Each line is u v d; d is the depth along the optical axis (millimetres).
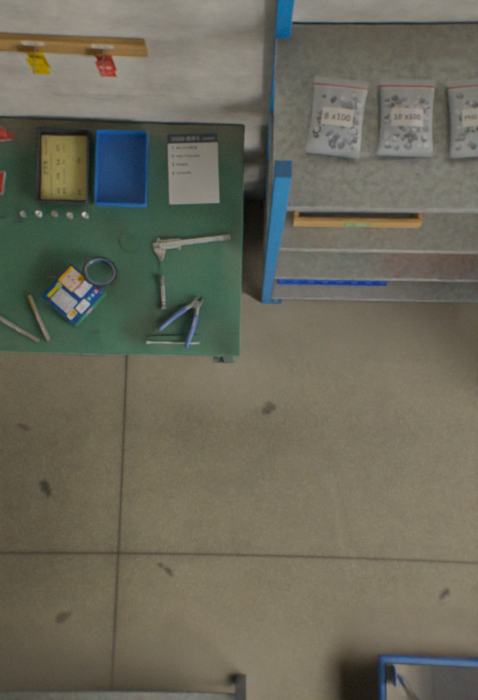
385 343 3168
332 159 1802
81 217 2402
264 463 3122
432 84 1800
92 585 3079
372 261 2632
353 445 3129
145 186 2380
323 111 1781
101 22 1861
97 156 2407
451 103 1792
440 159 1801
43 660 3054
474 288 3047
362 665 3050
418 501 3108
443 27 1830
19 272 2386
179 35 1907
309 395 3148
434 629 3063
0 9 1826
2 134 2370
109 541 3094
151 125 2429
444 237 2212
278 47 1826
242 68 2067
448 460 3123
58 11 1822
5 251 2392
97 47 1939
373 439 3131
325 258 2633
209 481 3116
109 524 3101
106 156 2417
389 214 2218
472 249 2208
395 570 3083
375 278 2626
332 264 2631
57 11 1822
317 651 3055
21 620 3067
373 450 3127
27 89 2237
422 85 1799
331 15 1807
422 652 3054
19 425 3138
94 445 3130
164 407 3144
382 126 1786
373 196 1793
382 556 3088
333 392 3149
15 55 2040
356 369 3158
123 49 1945
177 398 3148
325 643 3058
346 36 1829
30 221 2401
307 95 1816
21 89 2239
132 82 2166
